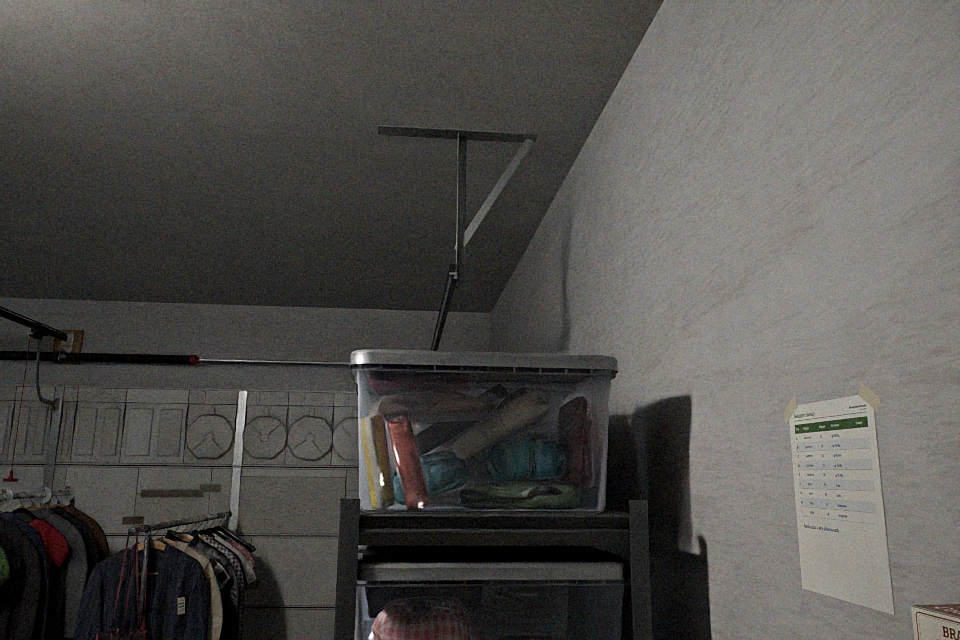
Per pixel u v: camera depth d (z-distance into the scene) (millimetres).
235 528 4898
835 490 1043
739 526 1337
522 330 3916
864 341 988
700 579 1503
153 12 1900
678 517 1632
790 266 1185
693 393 1568
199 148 2702
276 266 4253
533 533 1428
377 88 2266
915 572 877
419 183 3008
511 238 3702
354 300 5079
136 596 3418
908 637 886
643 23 1925
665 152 1787
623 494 2043
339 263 4178
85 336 5106
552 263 3152
